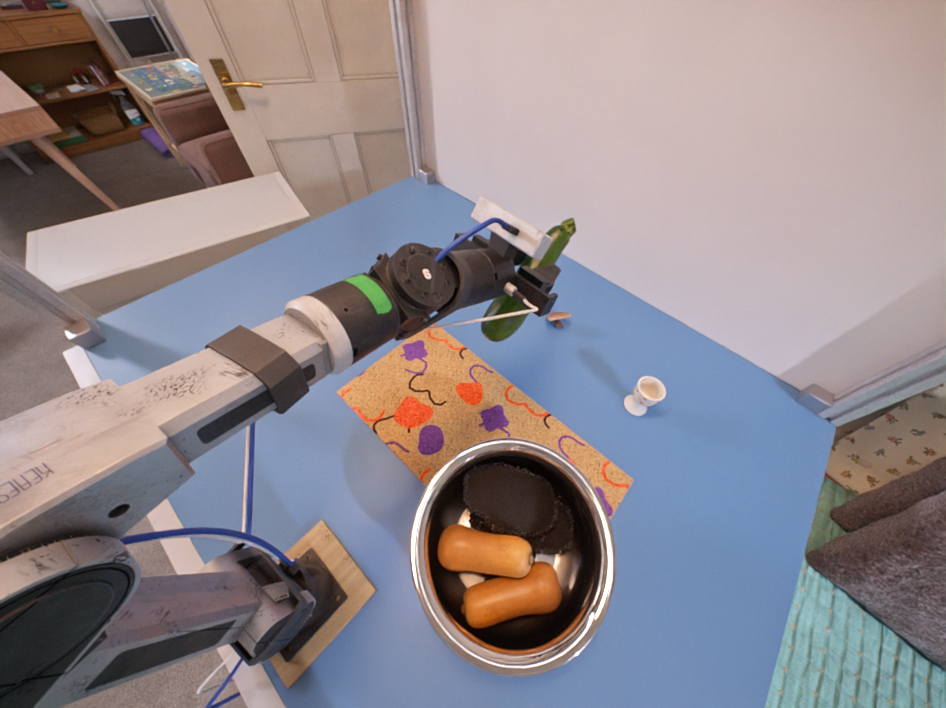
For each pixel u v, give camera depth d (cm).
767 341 69.1
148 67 223.4
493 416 62.5
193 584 26.2
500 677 42.3
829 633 72.1
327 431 59.2
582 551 48.8
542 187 83.5
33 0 216.8
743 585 49.7
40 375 156.3
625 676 43.1
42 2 219.5
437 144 99.0
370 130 143.3
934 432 76.9
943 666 66.7
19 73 240.9
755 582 50.0
